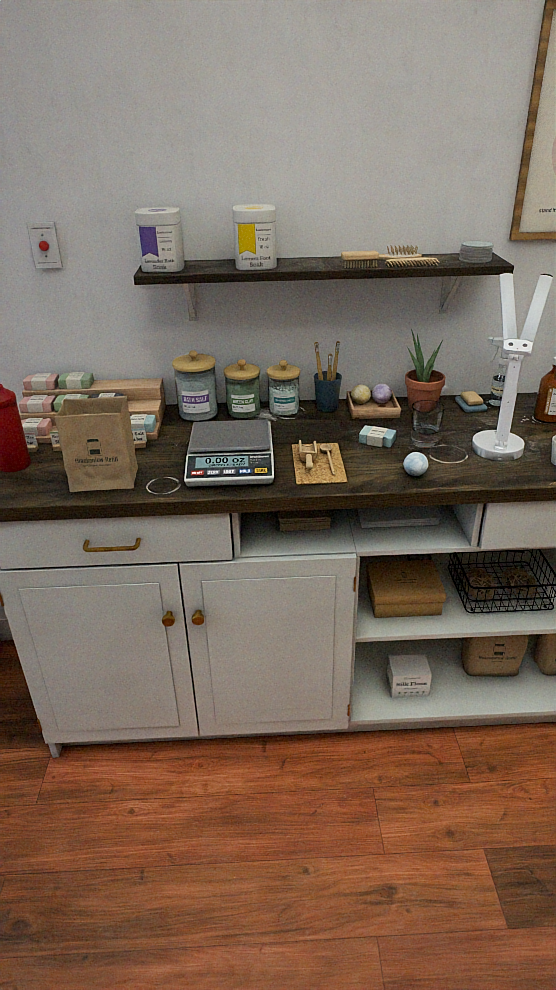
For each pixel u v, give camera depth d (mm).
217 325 1839
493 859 1675
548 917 1556
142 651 1722
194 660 1752
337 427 1796
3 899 1611
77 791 1859
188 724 1879
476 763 1916
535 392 1981
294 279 1622
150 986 1448
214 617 1674
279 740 1995
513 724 2031
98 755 1960
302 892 1614
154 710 1838
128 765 1929
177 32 1491
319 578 1625
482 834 1732
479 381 1961
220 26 1489
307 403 1938
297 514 1697
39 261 1719
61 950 1512
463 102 1588
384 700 1994
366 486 1524
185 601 1647
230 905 1591
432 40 1521
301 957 1492
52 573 1584
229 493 1507
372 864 1670
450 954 1493
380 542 1646
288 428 1795
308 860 1681
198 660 1753
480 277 1804
